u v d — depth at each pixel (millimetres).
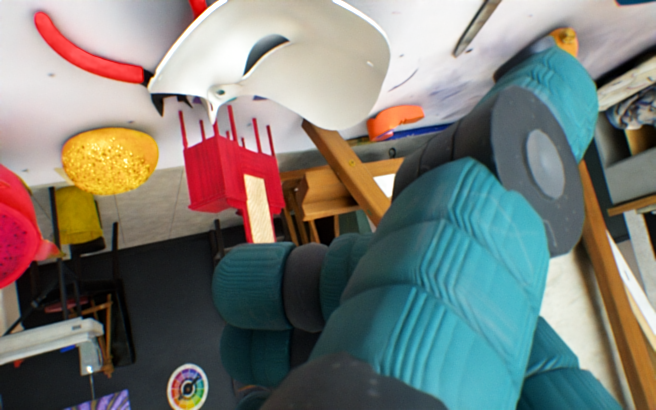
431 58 403
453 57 413
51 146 364
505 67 69
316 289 79
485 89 519
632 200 2041
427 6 320
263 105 400
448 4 325
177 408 4546
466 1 328
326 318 78
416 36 357
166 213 3850
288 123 453
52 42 238
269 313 82
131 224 3879
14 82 275
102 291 3346
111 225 3735
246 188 377
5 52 249
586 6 389
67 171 357
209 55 276
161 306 4687
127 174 365
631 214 2409
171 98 345
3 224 311
